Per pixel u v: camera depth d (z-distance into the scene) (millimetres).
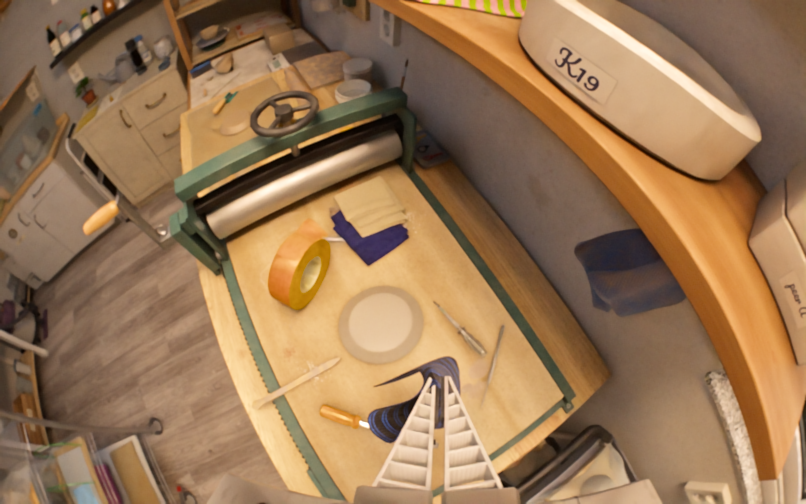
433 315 572
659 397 480
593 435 577
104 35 724
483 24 216
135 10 767
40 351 933
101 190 1204
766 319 116
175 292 1407
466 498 81
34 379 759
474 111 637
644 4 211
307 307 556
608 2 196
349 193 641
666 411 467
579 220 528
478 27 211
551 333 620
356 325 529
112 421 1007
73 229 1172
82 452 488
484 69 205
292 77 862
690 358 385
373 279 592
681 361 407
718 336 123
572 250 581
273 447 475
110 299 1316
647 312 456
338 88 790
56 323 1139
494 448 474
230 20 1286
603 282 352
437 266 615
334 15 968
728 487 290
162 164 1490
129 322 1285
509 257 689
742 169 189
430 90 736
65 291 1257
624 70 126
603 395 665
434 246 633
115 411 1041
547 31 156
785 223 101
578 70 151
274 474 1097
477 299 592
